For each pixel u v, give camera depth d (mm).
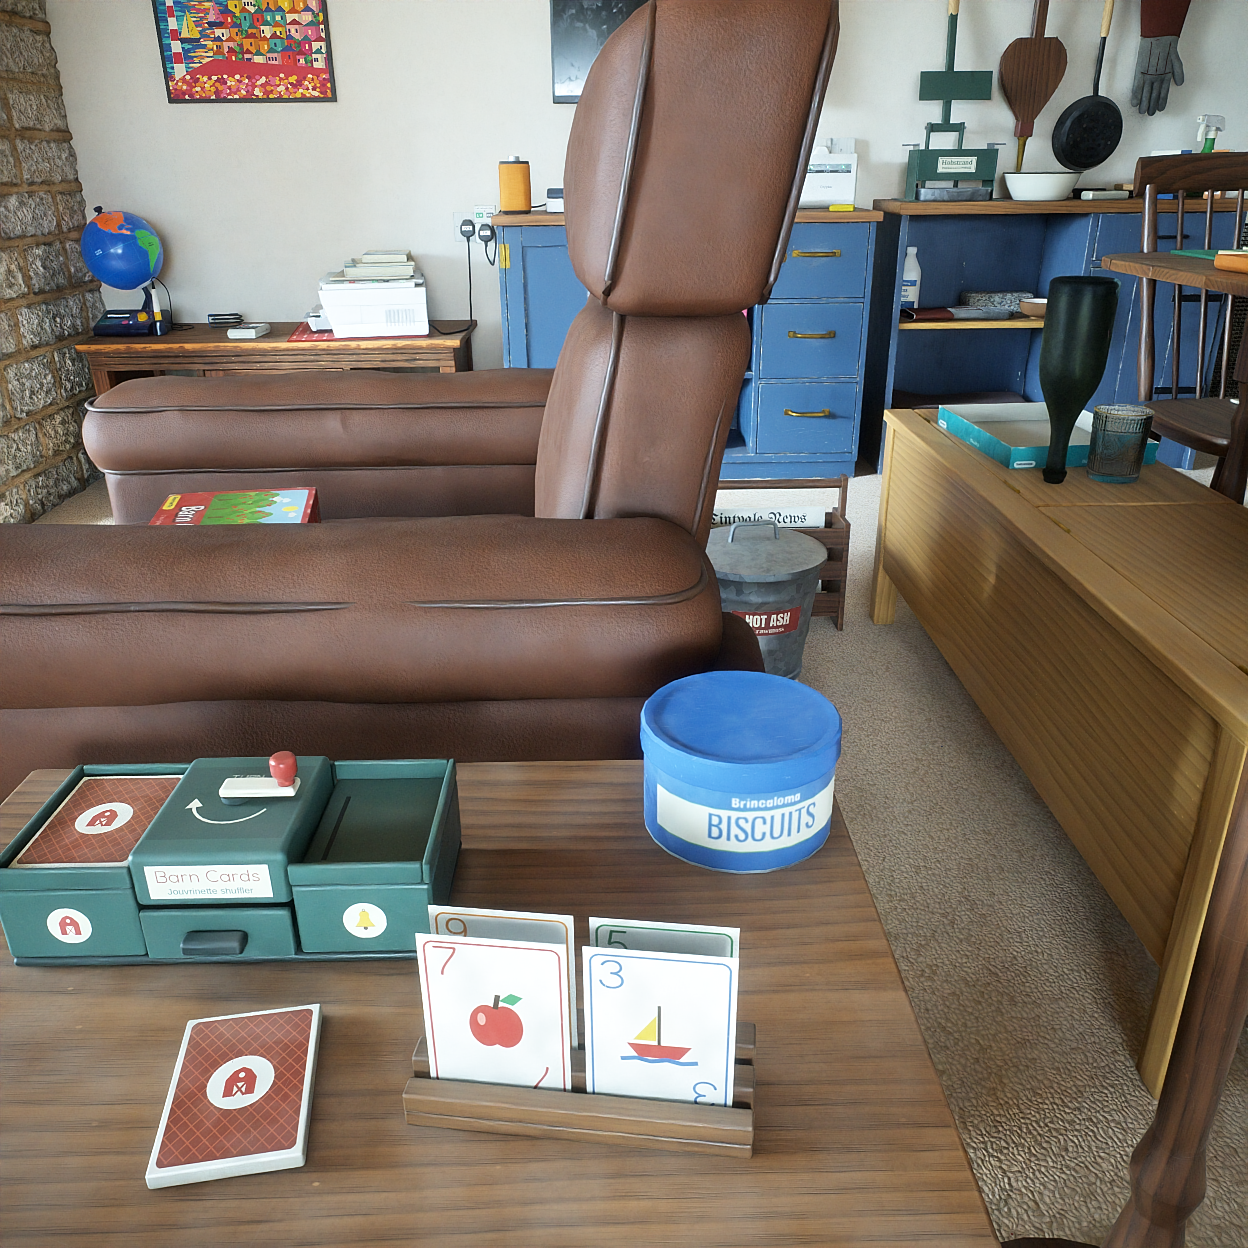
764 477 3271
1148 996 1235
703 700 665
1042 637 1376
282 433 1434
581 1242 409
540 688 797
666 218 808
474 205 3285
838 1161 441
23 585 787
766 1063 490
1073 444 1810
